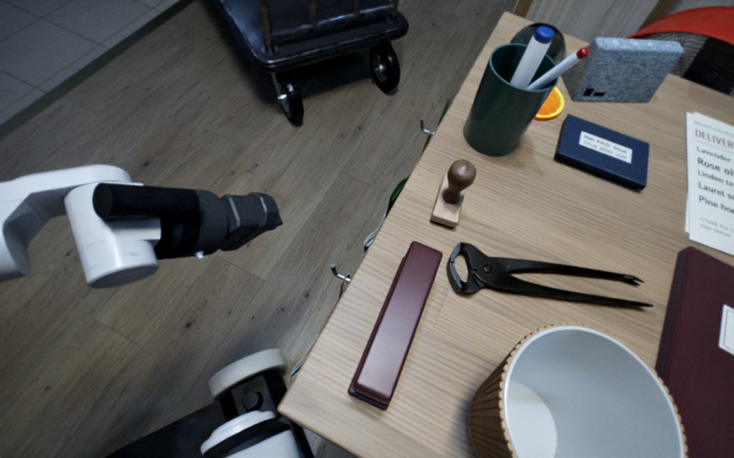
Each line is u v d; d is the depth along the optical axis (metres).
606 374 0.254
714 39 1.044
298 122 1.664
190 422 0.935
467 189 0.419
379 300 0.347
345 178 1.547
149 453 0.896
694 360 0.334
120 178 0.422
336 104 1.741
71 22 1.815
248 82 1.748
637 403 0.239
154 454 0.896
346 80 1.824
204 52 1.813
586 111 0.502
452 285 0.358
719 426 0.310
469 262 0.366
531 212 0.414
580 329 0.236
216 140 1.570
